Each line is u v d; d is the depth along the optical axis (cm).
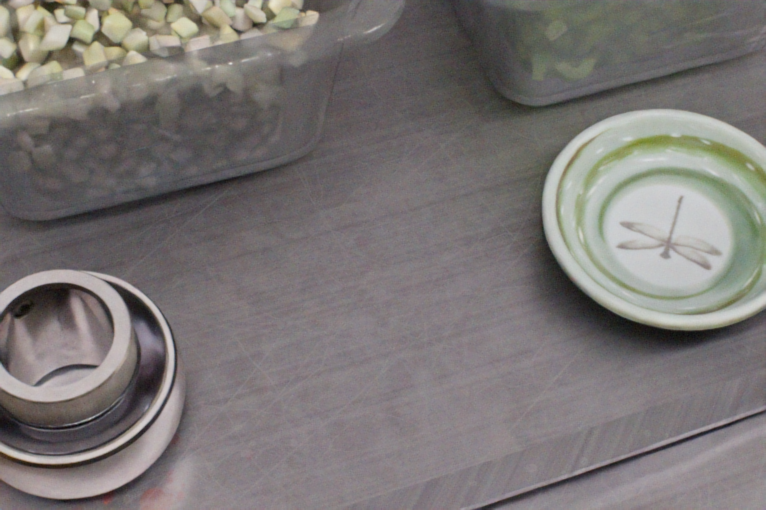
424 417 54.3
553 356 55.7
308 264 57.9
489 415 54.4
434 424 54.1
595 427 52.7
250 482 52.8
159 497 52.5
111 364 49.4
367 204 59.5
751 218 57.9
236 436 53.8
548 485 52.8
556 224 56.2
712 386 55.0
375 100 62.4
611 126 58.8
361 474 53.0
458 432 54.0
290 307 56.8
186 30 55.0
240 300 57.0
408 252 58.2
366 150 60.9
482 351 55.8
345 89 62.7
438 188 59.9
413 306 56.9
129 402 50.4
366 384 55.0
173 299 57.0
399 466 53.2
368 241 58.5
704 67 63.6
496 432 54.0
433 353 55.8
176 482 52.8
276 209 59.3
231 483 52.8
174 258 58.0
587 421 54.2
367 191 59.8
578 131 61.6
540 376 55.3
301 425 54.1
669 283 56.5
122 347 49.8
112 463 50.0
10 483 50.9
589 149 58.5
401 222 59.0
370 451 53.5
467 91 62.7
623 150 59.2
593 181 58.7
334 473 53.1
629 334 56.3
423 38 64.3
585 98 62.5
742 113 62.2
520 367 55.5
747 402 53.6
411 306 56.9
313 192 59.8
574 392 54.9
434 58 63.7
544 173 60.4
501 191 59.9
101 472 50.0
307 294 57.2
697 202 58.6
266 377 55.2
